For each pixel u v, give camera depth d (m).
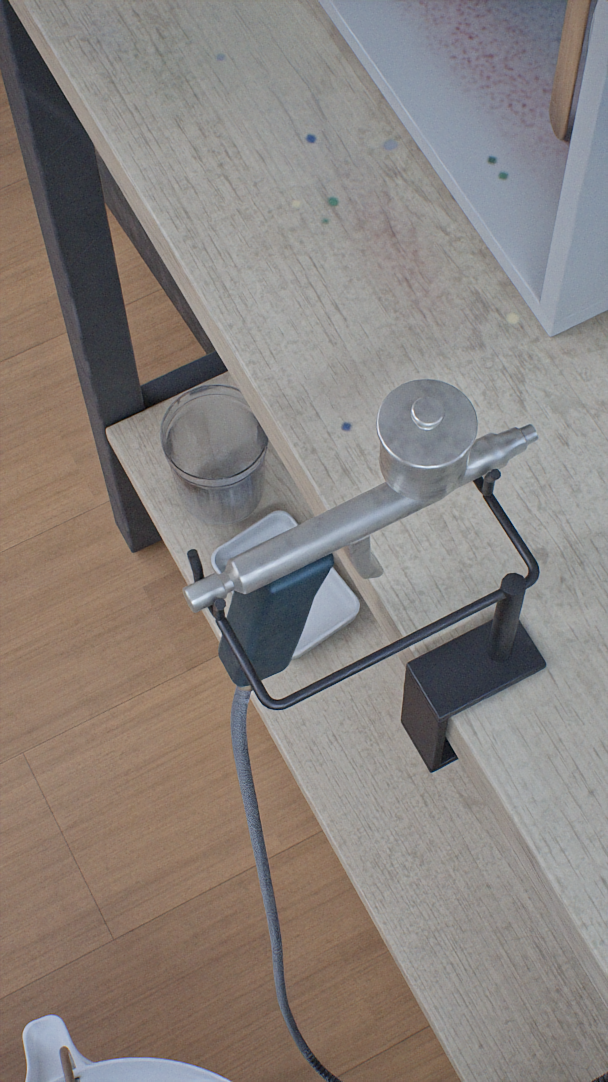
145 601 1.693
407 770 1.349
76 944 1.559
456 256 0.826
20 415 1.779
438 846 1.324
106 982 1.545
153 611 1.689
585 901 0.700
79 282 1.290
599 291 0.791
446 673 0.736
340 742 1.359
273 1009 1.533
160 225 0.836
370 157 0.850
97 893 1.578
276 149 0.853
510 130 0.840
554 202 0.823
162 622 1.684
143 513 1.643
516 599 0.678
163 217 0.838
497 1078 1.254
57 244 1.241
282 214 0.837
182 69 0.874
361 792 1.342
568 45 0.784
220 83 0.870
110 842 1.597
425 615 0.752
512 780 0.721
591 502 0.772
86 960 1.553
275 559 0.670
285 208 0.839
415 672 0.736
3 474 1.752
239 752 0.836
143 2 0.892
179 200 0.842
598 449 0.783
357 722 1.365
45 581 1.704
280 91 0.867
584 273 0.769
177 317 1.823
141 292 1.836
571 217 0.726
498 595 0.676
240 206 0.840
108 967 1.551
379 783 1.345
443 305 0.815
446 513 0.771
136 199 0.854
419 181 0.844
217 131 0.858
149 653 1.671
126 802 1.612
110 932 1.563
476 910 1.304
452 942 1.294
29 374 1.798
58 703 1.652
